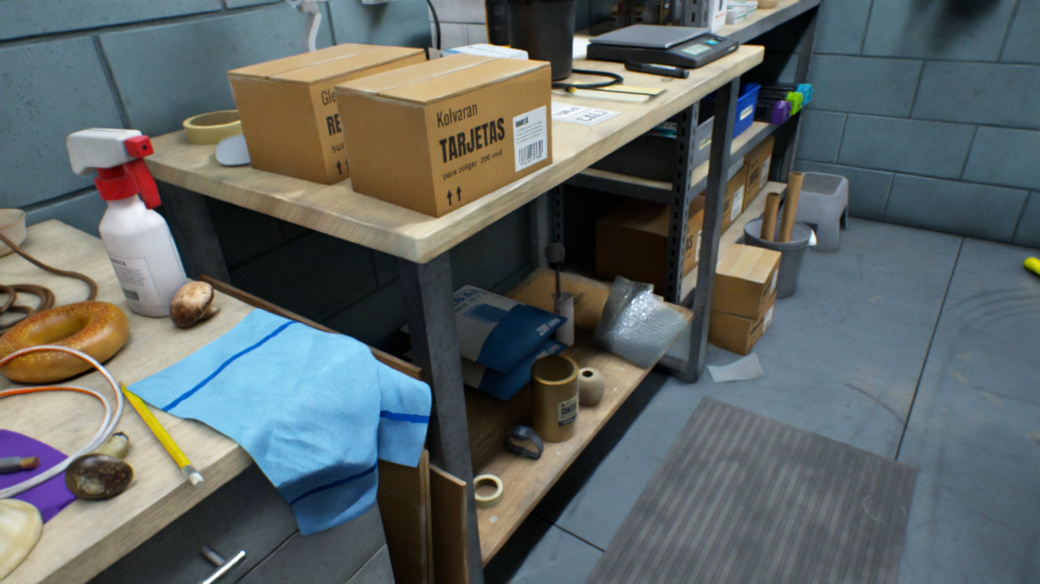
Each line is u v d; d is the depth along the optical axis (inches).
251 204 31.19
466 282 68.57
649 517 54.25
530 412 53.38
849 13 91.51
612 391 55.19
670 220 70.01
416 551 34.19
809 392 67.10
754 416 64.20
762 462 58.89
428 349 29.57
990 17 83.23
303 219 29.14
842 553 50.55
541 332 55.60
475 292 60.62
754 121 87.80
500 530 43.37
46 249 32.45
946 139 91.32
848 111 96.79
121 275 25.51
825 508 54.24
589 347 60.87
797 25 95.80
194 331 25.22
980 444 59.95
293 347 23.74
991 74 85.55
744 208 96.45
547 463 48.38
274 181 31.38
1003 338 73.58
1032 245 90.98
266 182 31.31
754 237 79.94
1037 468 57.31
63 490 18.37
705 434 62.28
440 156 25.69
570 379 47.71
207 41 40.28
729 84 53.53
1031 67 83.07
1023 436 60.61
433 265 28.24
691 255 80.67
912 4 87.10
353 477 22.64
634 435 62.83
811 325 77.48
